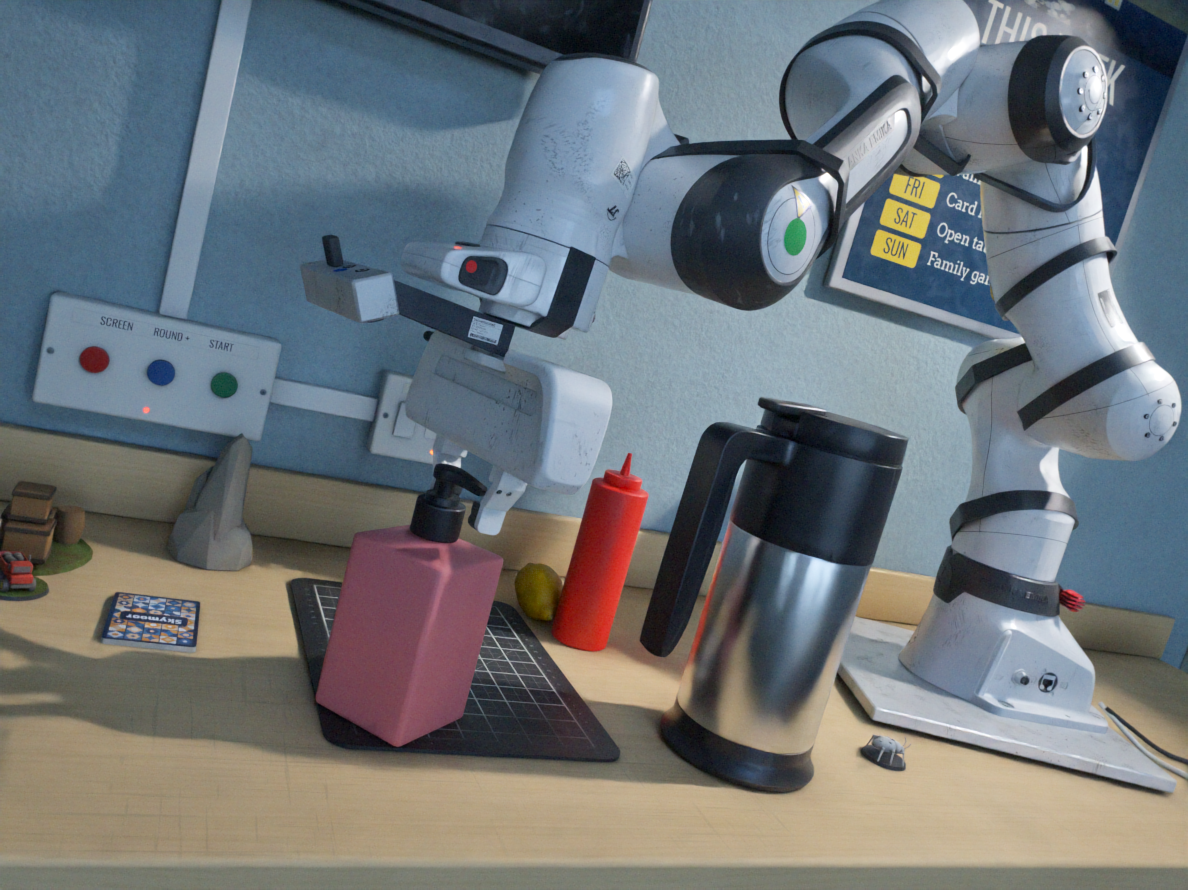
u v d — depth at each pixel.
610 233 0.639
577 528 1.115
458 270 0.585
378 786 0.594
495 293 0.599
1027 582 1.010
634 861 0.591
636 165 0.633
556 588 0.951
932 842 0.718
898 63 0.742
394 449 1.003
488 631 0.886
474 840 0.565
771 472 0.714
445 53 0.962
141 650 0.683
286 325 0.967
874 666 1.047
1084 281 0.944
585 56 0.614
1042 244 0.938
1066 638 1.036
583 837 0.599
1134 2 1.240
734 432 0.670
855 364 1.233
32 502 0.763
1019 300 0.967
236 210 0.926
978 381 1.068
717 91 1.077
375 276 0.542
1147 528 1.510
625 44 0.955
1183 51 1.290
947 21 0.788
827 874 0.652
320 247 0.962
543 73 0.629
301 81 0.920
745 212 0.595
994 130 0.841
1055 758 0.936
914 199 1.188
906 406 1.279
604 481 0.910
